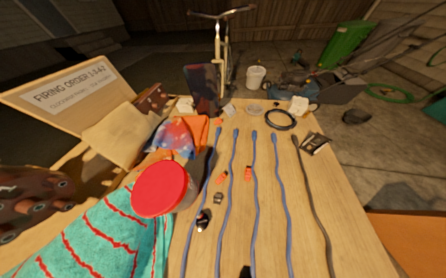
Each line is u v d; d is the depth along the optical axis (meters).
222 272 0.148
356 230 0.165
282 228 0.172
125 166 0.223
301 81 1.281
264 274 0.145
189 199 0.169
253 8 0.753
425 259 0.529
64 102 0.247
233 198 0.203
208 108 0.310
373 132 1.181
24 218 0.143
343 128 1.241
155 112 0.342
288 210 0.186
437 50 1.523
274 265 0.149
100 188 0.213
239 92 1.871
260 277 0.144
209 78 0.237
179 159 0.262
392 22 1.605
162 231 0.173
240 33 3.882
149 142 0.282
